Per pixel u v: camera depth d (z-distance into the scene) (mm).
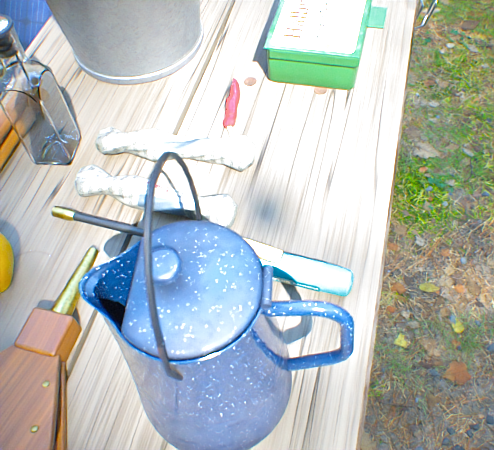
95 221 596
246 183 638
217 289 348
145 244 268
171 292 348
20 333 513
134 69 729
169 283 351
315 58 682
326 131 678
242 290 349
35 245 606
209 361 343
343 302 544
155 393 388
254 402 411
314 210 610
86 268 561
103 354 528
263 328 372
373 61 747
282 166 650
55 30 830
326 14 720
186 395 373
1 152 665
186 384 360
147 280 272
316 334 526
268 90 726
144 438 481
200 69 759
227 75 748
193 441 435
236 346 348
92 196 641
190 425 411
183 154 639
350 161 648
